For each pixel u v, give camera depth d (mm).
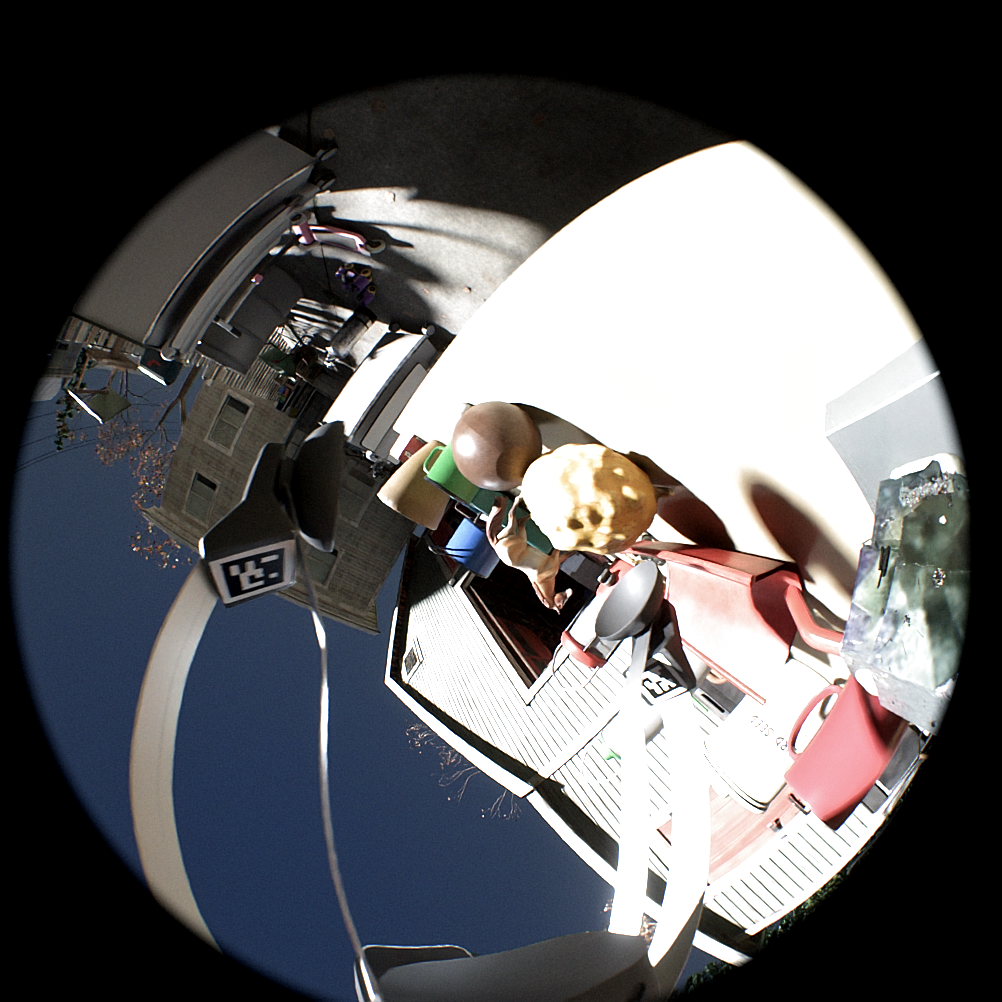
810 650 119
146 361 571
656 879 787
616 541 129
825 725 62
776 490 65
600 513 120
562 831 1500
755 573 76
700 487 109
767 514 79
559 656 2731
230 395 4369
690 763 54
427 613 5468
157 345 237
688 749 59
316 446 57
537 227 403
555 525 131
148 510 3705
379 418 1335
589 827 1504
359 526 7281
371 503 7197
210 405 4125
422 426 468
